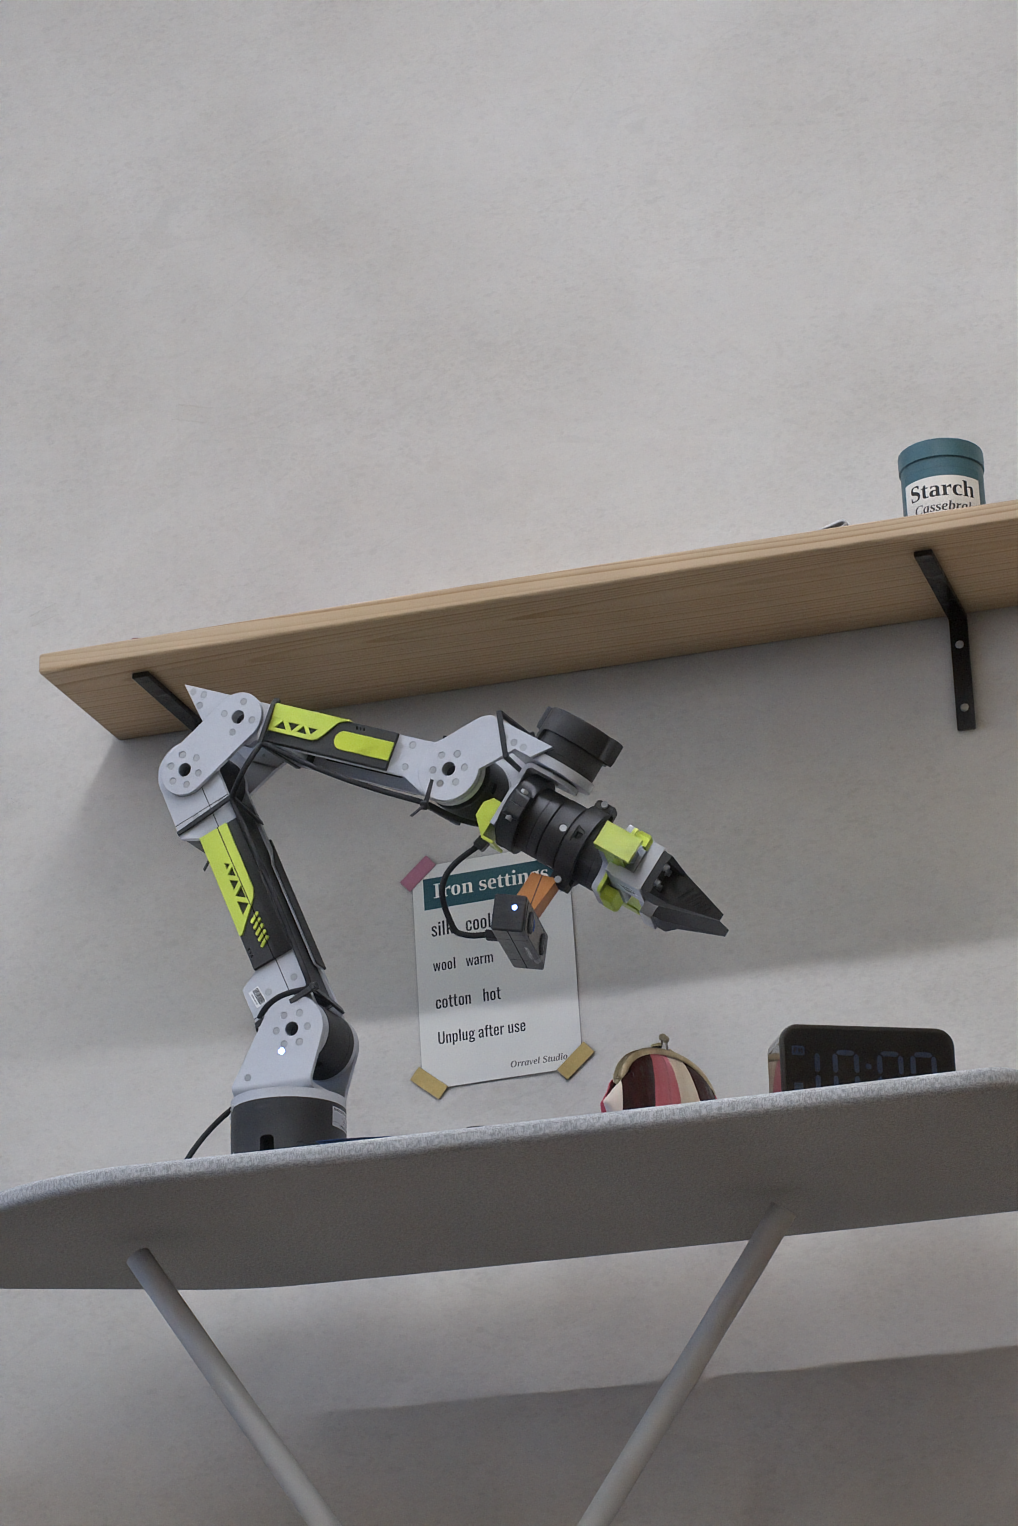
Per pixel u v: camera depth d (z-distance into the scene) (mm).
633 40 3466
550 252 3412
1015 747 3090
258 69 3598
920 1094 2557
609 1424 2997
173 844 3321
